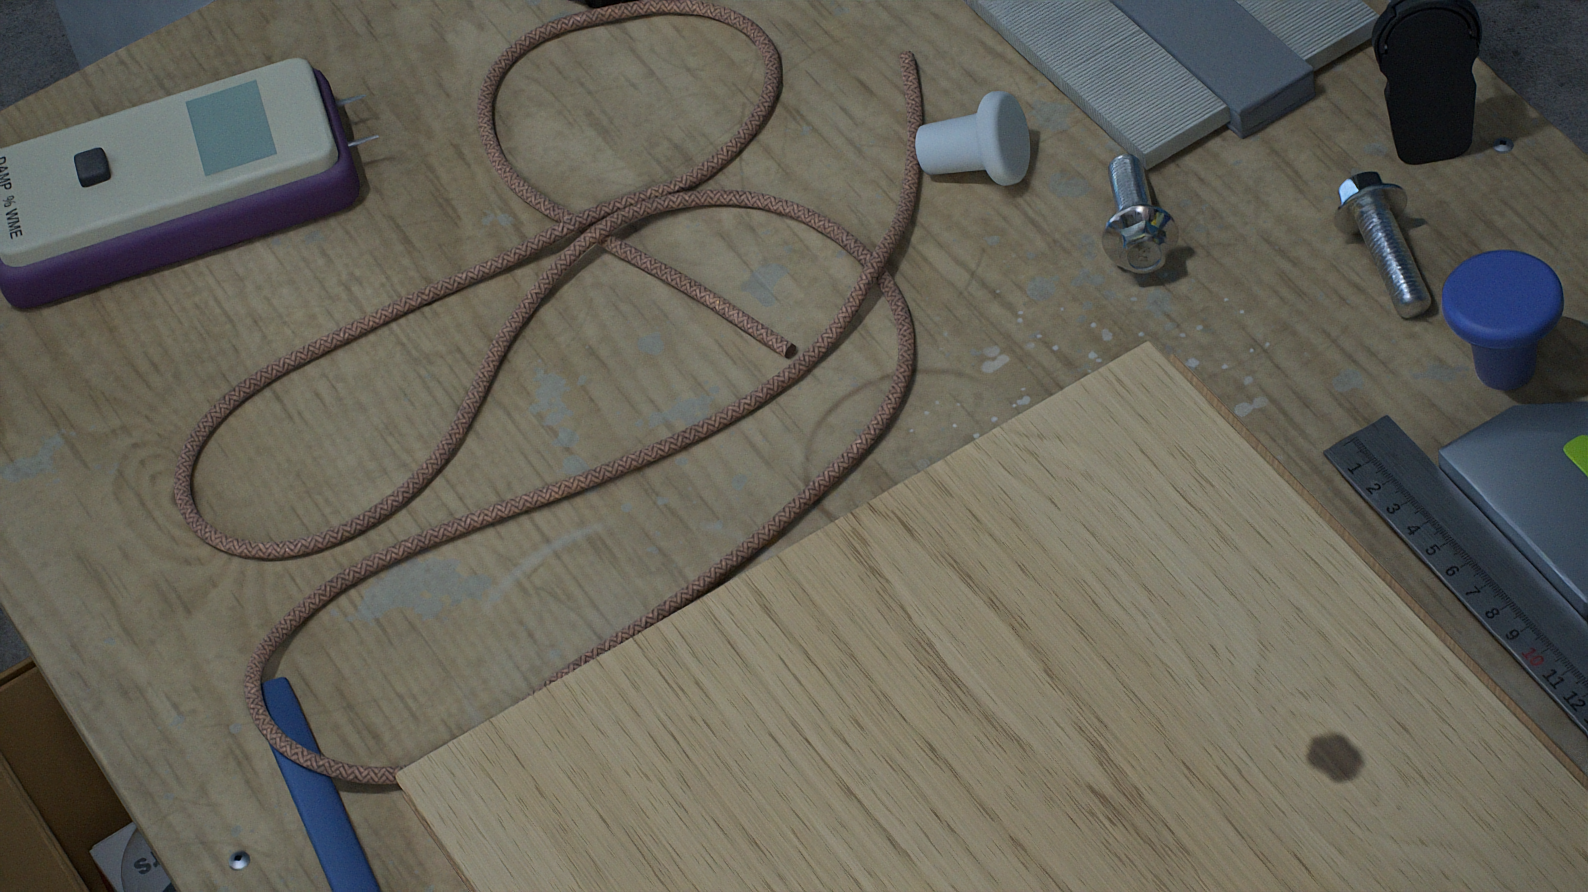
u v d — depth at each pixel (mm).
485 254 1435
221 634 1342
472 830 1256
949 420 1354
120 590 1361
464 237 1442
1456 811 1206
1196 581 1276
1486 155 1394
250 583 1354
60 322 1446
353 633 1334
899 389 1358
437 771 1273
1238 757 1231
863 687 1269
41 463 1403
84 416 1414
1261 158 1409
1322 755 1226
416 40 1512
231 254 1455
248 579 1355
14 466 1404
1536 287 1301
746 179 1440
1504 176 1386
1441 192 1386
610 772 1263
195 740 1315
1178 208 1400
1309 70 1413
